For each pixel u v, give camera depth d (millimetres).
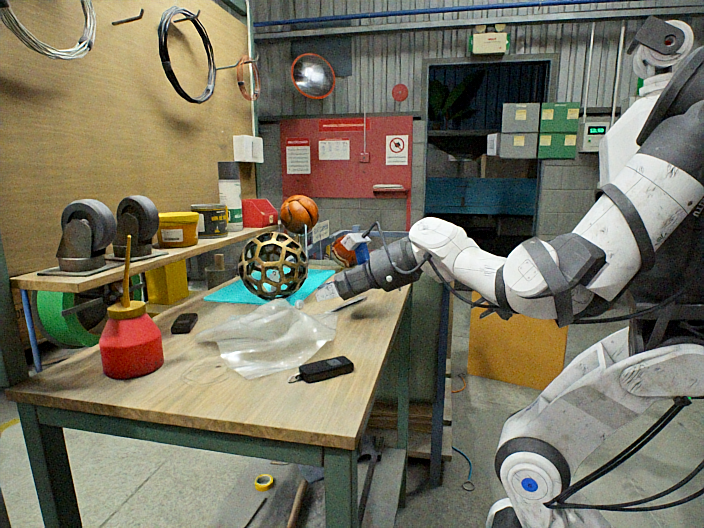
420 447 1594
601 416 747
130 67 762
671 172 456
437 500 1473
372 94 3887
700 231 584
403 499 1430
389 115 3780
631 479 1563
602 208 502
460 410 2043
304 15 3853
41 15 587
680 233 596
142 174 808
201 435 515
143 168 809
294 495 1181
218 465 1651
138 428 534
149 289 2725
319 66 3666
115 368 588
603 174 726
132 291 2398
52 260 627
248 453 507
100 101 700
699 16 3132
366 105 3899
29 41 540
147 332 606
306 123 3927
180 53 901
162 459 1683
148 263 670
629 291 752
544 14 3272
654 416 1976
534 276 525
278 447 496
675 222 473
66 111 637
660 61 614
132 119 774
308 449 487
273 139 4047
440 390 1449
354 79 3870
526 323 2198
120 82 740
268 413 510
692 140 446
